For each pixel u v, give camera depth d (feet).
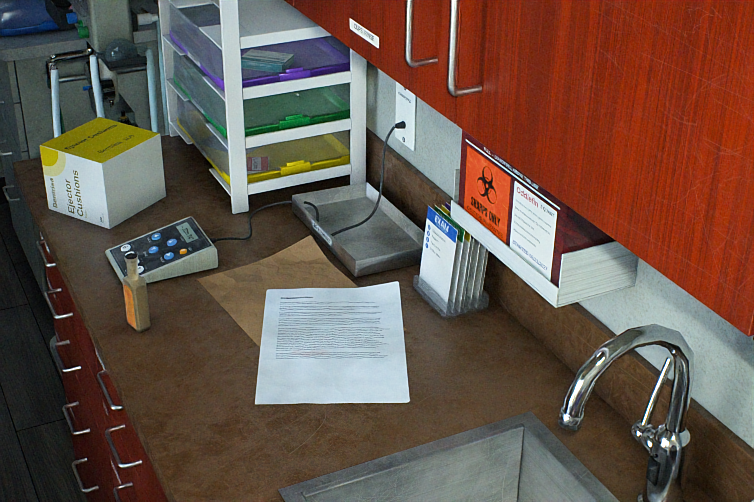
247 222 6.470
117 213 6.405
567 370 5.225
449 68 3.278
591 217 2.974
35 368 10.250
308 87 6.396
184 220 6.206
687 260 2.650
